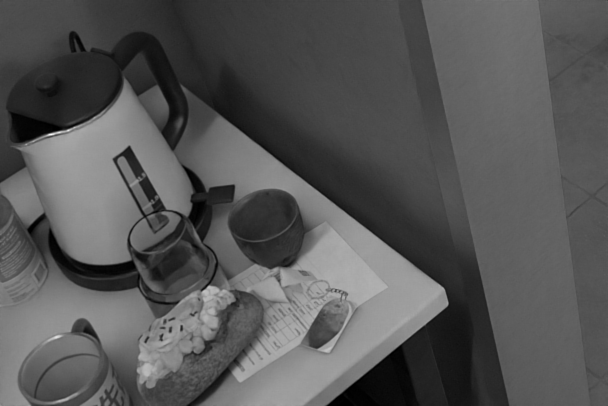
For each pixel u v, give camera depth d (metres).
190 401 1.123
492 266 1.247
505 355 1.352
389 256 1.261
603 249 2.203
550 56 2.615
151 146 1.219
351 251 1.271
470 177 1.147
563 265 1.355
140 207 1.217
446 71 1.050
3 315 1.243
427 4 0.993
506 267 1.268
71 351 1.116
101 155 1.164
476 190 1.164
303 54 1.252
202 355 1.124
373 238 1.282
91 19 1.396
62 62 1.194
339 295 1.228
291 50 1.271
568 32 2.670
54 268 1.287
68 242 1.230
